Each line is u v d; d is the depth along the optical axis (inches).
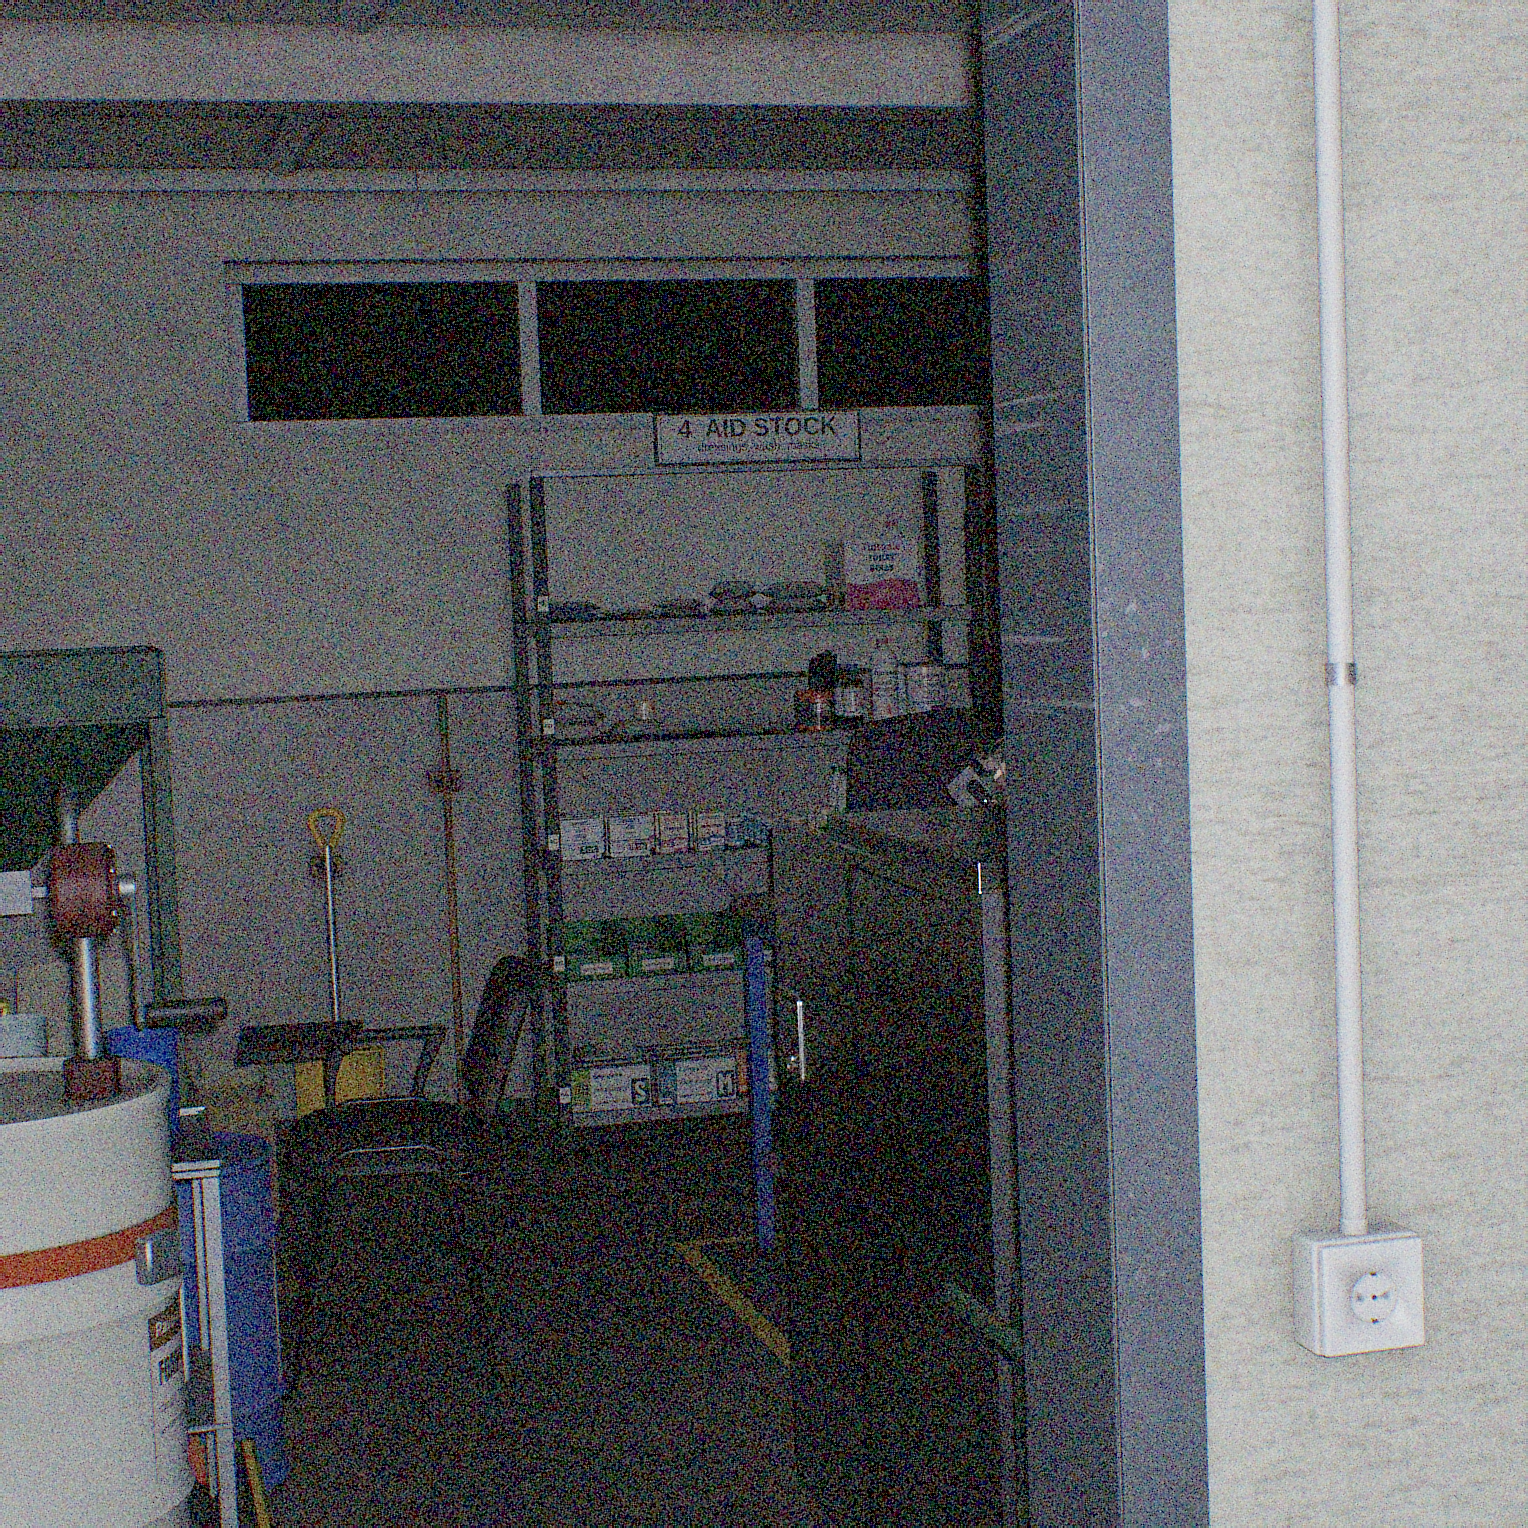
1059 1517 84.44
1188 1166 79.07
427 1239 258.20
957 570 316.65
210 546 294.01
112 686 219.92
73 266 288.50
